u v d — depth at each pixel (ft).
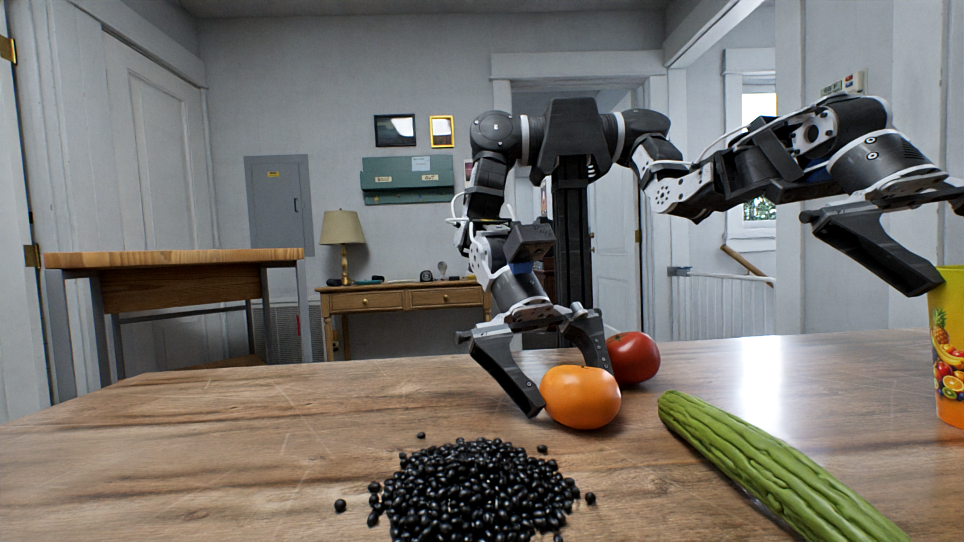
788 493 0.566
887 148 1.057
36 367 4.474
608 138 2.246
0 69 4.267
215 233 7.112
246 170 7.135
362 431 1.013
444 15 7.163
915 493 0.667
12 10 4.398
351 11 6.973
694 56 6.921
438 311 7.471
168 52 6.131
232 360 5.558
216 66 7.022
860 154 1.098
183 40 6.594
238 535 0.643
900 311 3.520
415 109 7.234
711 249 7.662
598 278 10.593
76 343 4.621
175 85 6.350
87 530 0.673
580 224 2.348
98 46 4.962
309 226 7.247
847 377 1.237
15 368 4.444
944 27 3.118
